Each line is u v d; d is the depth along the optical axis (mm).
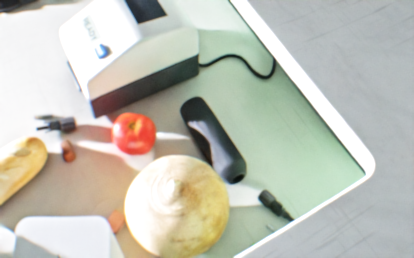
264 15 656
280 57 644
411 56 665
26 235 471
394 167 555
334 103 592
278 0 679
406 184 544
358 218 508
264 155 770
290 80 894
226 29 910
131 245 638
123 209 667
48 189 655
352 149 585
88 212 651
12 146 633
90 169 690
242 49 889
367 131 577
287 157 776
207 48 874
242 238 681
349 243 489
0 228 602
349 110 590
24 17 830
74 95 759
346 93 605
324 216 502
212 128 725
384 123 589
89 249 481
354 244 490
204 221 593
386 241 498
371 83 622
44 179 663
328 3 695
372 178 541
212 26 908
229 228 686
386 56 655
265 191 712
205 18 916
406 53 666
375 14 700
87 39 697
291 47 632
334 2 698
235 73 854
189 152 745
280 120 815
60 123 705
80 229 491
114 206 666
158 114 773
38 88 750
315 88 601
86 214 648
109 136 730
